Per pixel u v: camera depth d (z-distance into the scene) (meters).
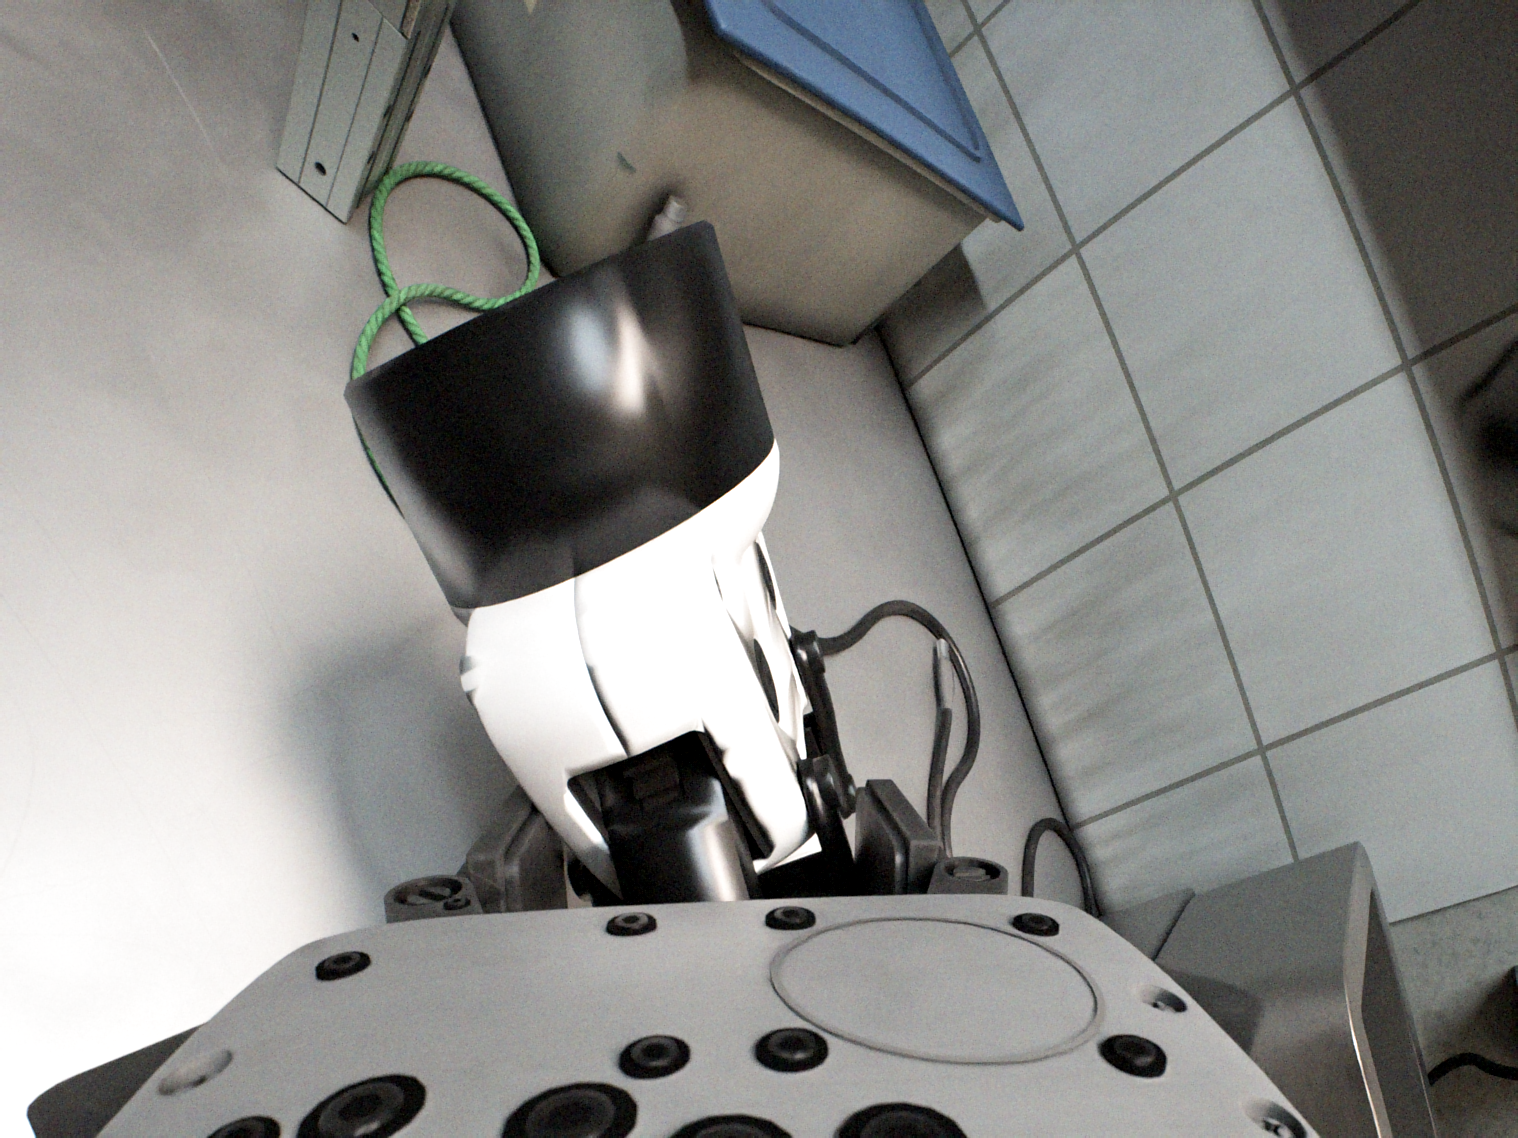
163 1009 0.166
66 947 0.153
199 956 0.175
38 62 0.180
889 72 0.325
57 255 0.173
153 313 0.187
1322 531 0.435
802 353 0.449
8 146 0.172
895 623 0.462
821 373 0.460
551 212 0.290
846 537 0.443
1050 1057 0.061
